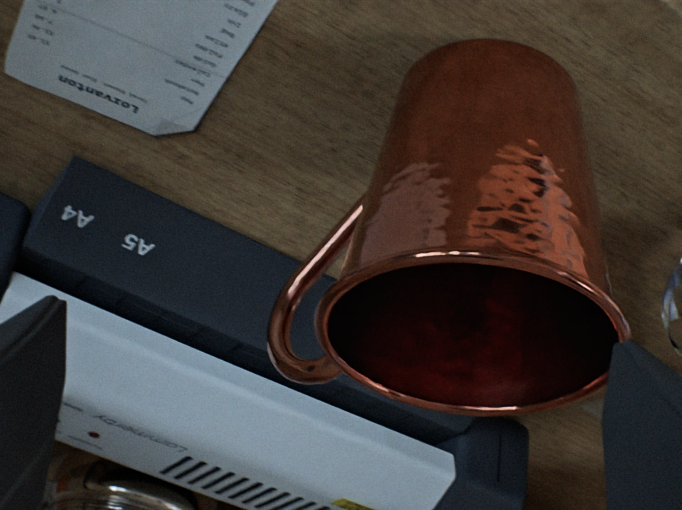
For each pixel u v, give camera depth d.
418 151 0.330
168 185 0.454
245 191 0.450
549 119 0.337
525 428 0.582
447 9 0.350
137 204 0.454
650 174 0.404
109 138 0.432
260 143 0.422
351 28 0.364
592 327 0.346
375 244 0.313
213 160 0.435
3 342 0.116
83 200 0.449
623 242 0.442
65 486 0.613
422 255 0.293
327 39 0.370
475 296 0.384
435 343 0.375
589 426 0.586
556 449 0.616
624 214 0.426
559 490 0.665
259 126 0.414
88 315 0.464
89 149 0.440
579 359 0.349
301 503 0.544
